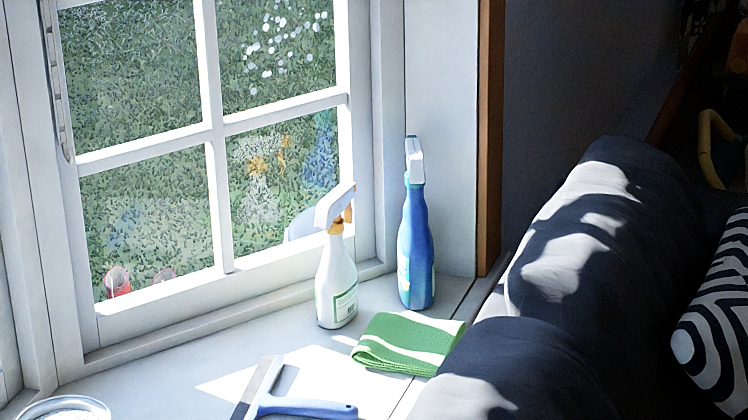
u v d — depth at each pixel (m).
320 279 2.416
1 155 2.104
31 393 2.279
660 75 4.063
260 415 2.241
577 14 3.019
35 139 2.146
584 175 2.200
